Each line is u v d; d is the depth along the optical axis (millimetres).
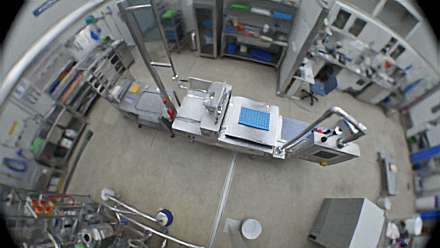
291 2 2301
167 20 3191
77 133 2690
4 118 1077
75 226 1215
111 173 2507
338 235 1460
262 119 1951
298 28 2392
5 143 1105
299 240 2026
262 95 3388
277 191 2441
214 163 2670
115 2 2847
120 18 3316
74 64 2495
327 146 1061
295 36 2553
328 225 1783
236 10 2815
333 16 2147
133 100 2242
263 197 2399
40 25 1284
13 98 1221
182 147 2797
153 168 2598
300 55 2220
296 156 1458
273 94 3413
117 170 2542
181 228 2148
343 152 1052
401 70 2368
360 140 2889
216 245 2036
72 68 2398
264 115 1980
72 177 2388
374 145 2823
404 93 2776
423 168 2114
